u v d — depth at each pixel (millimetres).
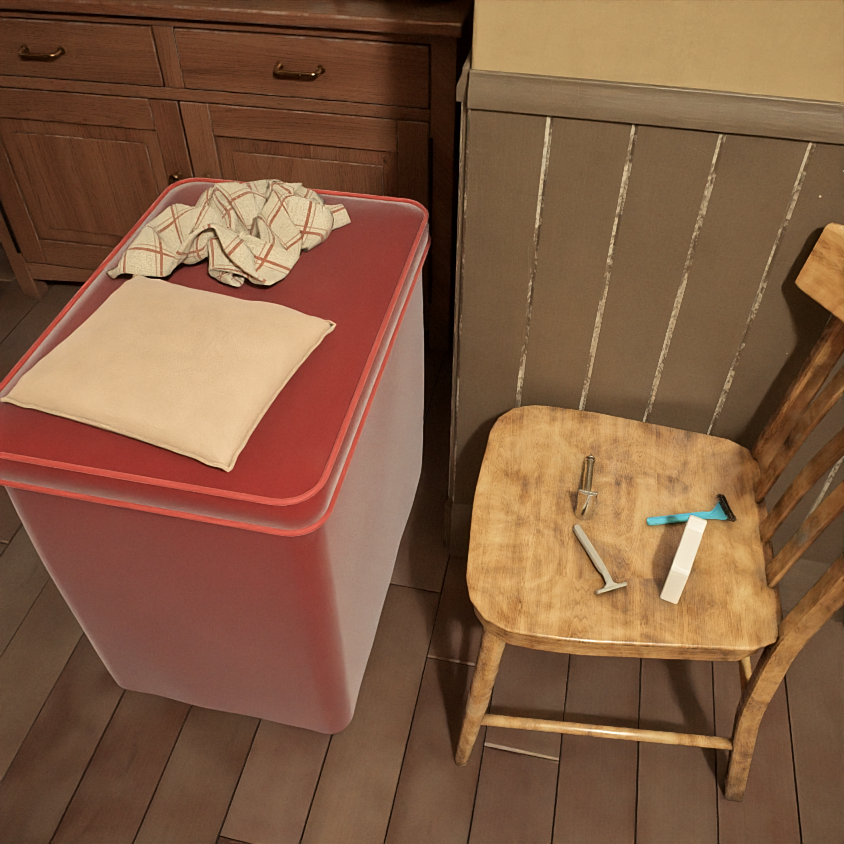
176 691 1310
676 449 1171
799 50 845
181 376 896
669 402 1209
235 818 1245
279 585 1001
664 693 1387
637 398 1217
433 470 1750
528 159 987
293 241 1158
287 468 891
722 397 1184
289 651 1118
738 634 958
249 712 1313
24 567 1577
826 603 879
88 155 1818
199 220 1147
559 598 997
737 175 944
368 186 1725
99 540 1018
